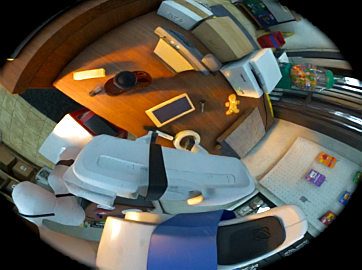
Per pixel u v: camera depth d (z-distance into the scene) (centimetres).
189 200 9.8
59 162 27.0
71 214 14.3
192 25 19.9
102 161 8.7
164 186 6.8
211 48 28.8
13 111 40.1
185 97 36.0
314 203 17.8
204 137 50.4
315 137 40.3
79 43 13.6
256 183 55.2
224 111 47.2
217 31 19.1
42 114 65.8
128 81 12.4
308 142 42.0
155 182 6.8
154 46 25.0
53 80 18.0
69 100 75.2
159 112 35.6
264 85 30.0
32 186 10.2
